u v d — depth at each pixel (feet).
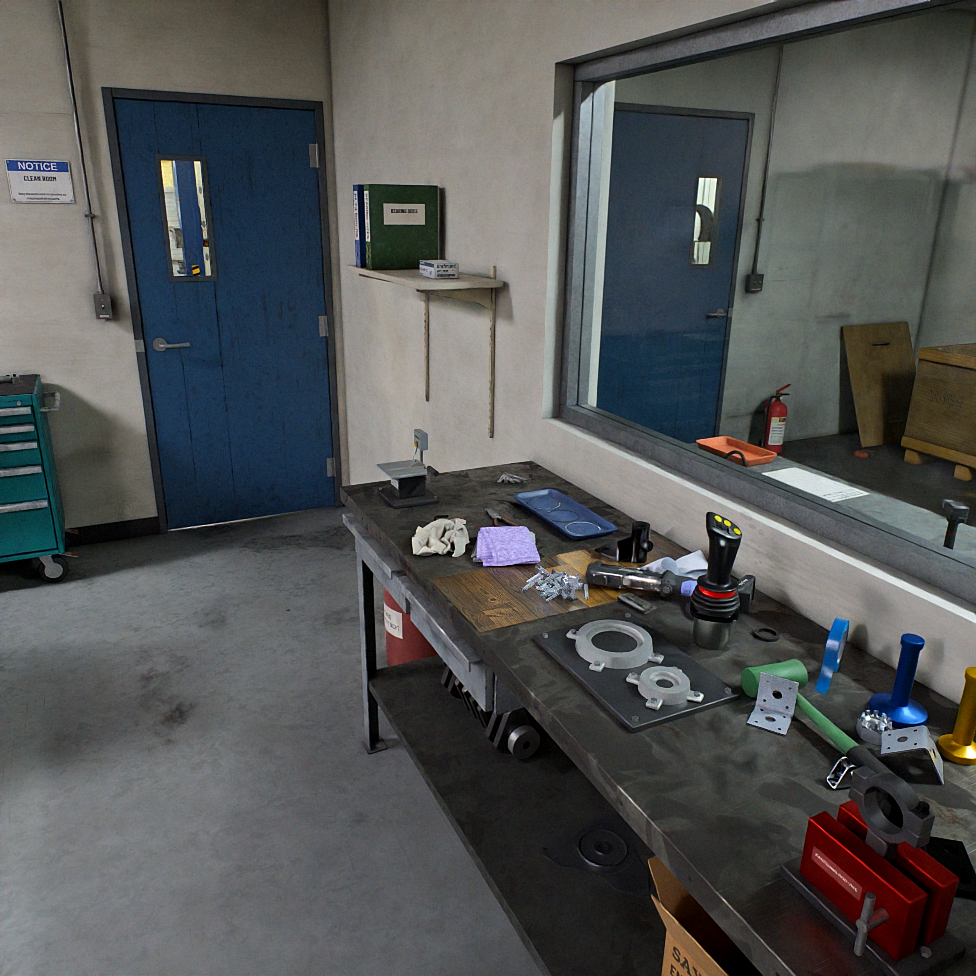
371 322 12.928
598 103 7.370
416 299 11.032
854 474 17.815
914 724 4.233
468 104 8.855
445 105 9.383
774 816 3.628
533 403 8.440
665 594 5.556
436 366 10.709
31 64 11.350
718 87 16.302
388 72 10.835
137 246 12.622
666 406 18.240
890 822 3.013
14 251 11.937
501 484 7.861
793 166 17.736
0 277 11.960
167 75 12.101
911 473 17.939
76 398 12.903
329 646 10.635
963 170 19.507
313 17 12.718
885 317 20.467
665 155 16.247
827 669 4.640
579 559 6.214
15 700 9.400
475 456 9.962
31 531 11.723
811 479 8.125
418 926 6.543
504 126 8.203
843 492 7.767
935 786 3.831
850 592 5.058
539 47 7.420
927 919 2.928
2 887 6.855
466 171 9.122
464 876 7.035
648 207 16.444
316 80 13.015
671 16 5.805
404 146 10.679
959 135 19.480
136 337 12.993
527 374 8.473
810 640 5.108
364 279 12.954
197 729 8.933
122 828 7.515
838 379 20.409
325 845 7.352
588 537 6.567
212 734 8.853
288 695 9.570
